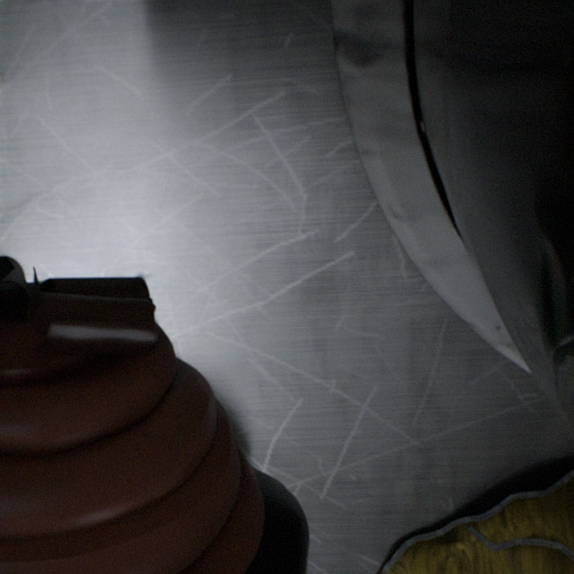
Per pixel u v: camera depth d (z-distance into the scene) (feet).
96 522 0.333
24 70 0.693
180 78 0.688
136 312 0.348
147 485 0.340
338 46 0.630
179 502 0.351
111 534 0.336
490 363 0.806
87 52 0.682
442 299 0.729
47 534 0.329
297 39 0.667
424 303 0.778
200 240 0.760
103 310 0.342
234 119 0.702
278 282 0.777
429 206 0.674
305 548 0.403
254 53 0.675
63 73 0.692
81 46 0.680
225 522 0.384
